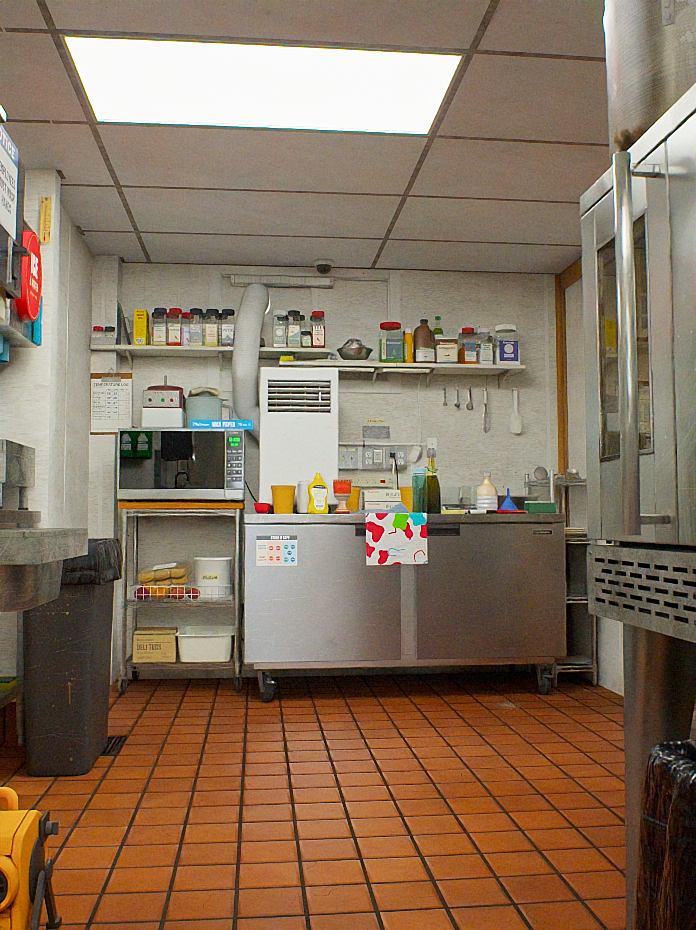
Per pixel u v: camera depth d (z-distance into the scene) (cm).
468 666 492.6
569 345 500.1
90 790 277.8
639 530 140.5
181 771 299.6
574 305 492.2
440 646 416.7
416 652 415.6
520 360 506.5
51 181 353.9
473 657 418.1
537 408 505.8
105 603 320.4
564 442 503.9
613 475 164.1
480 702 412.7
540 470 493.2
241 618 478.9
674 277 139.8
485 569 421.3
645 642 165.4
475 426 501.4
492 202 394.8
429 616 417.1
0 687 310.7
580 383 482.9
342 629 412.4
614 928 182.3
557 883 205.7
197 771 300.2
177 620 477.5
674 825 118.0
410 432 497.2
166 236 440.9
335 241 450.3
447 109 303.8
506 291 508.2
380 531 415.7
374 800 269.0
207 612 479.5
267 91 291.7
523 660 426.1
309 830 242.5
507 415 503.7
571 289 497.0
